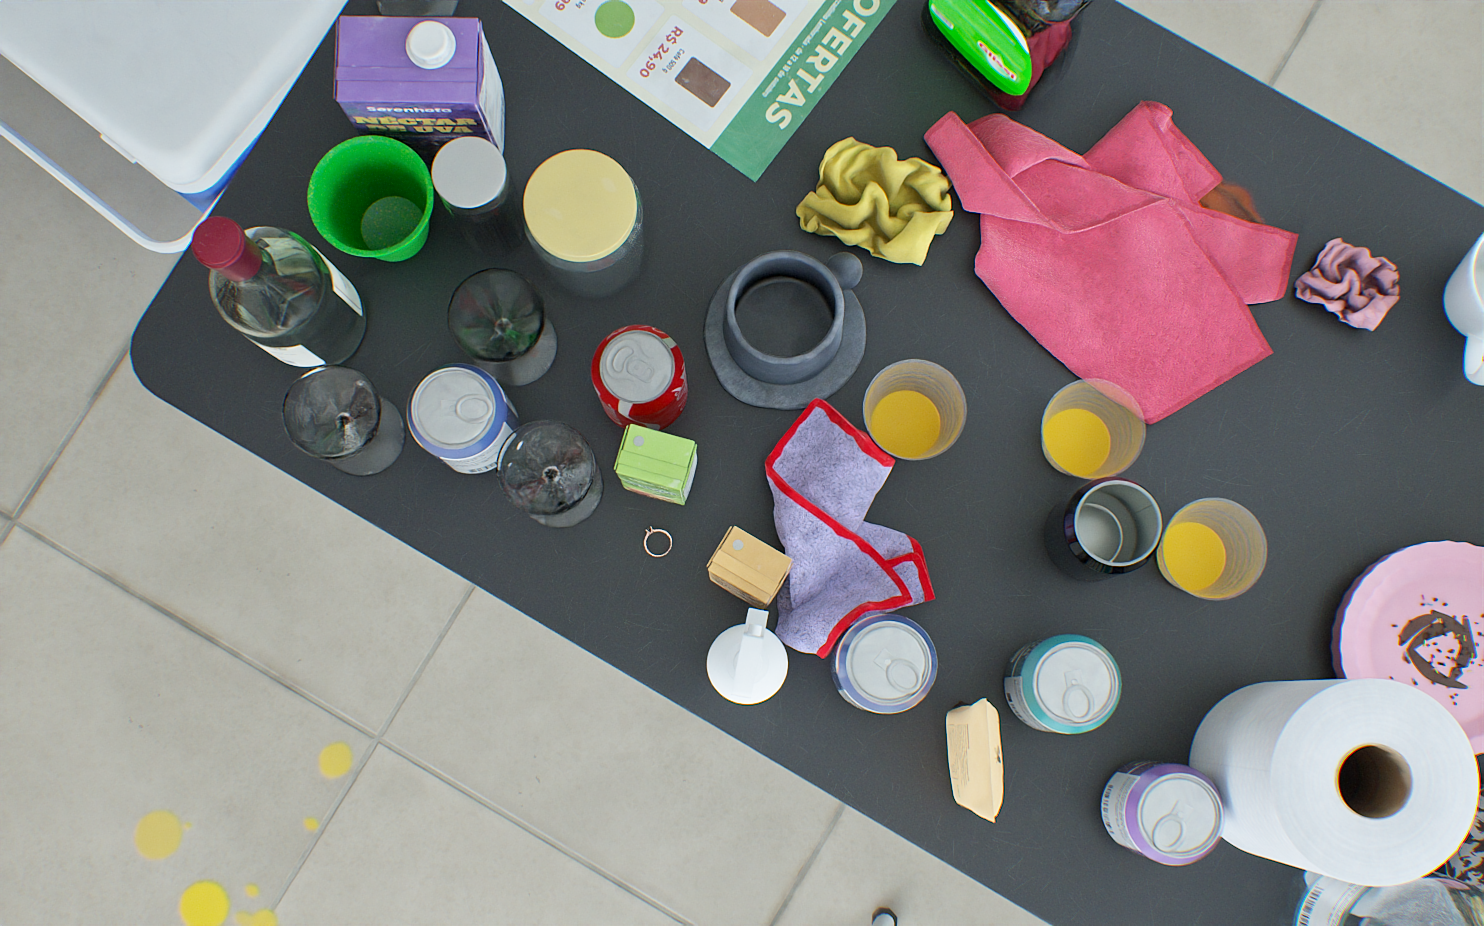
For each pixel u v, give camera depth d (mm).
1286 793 1278
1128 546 1523
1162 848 1380
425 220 1448
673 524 1528
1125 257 1528
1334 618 1521
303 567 2263
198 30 1984
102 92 1977
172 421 2281
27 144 2085
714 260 1551
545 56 1570
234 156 2046
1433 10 2341
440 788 2235
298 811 2231
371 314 1546
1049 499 1531
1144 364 1537
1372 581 1488
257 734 2241
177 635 2253
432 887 2222
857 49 1571
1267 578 1524
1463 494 1532
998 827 1502
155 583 2260
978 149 1529
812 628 1473
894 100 1566
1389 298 1518
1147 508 1465
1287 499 1531
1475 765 1280
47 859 2225
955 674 1515
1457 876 1473
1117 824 1427
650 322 1546
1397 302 1549
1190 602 1522
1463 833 1275
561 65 1569
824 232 1532
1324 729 1283
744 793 2235
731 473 1532
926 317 1547
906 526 1528
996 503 1530
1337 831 1275
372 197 1541
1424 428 1538
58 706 2244
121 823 2229
